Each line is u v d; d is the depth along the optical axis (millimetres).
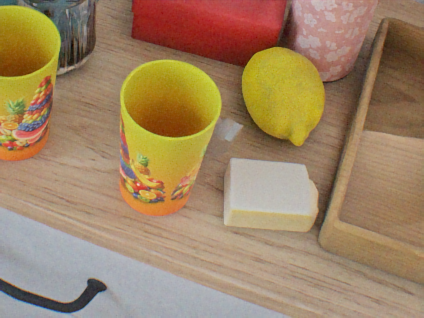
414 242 780
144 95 756
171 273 764
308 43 876
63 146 817
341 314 729
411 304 742
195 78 740
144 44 916
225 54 903
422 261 732
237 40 885
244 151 837
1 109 737
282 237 777
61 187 786
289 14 897
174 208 775
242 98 882
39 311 945
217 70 903
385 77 915
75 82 871
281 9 876
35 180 787
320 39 865
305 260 763
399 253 735
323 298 738
